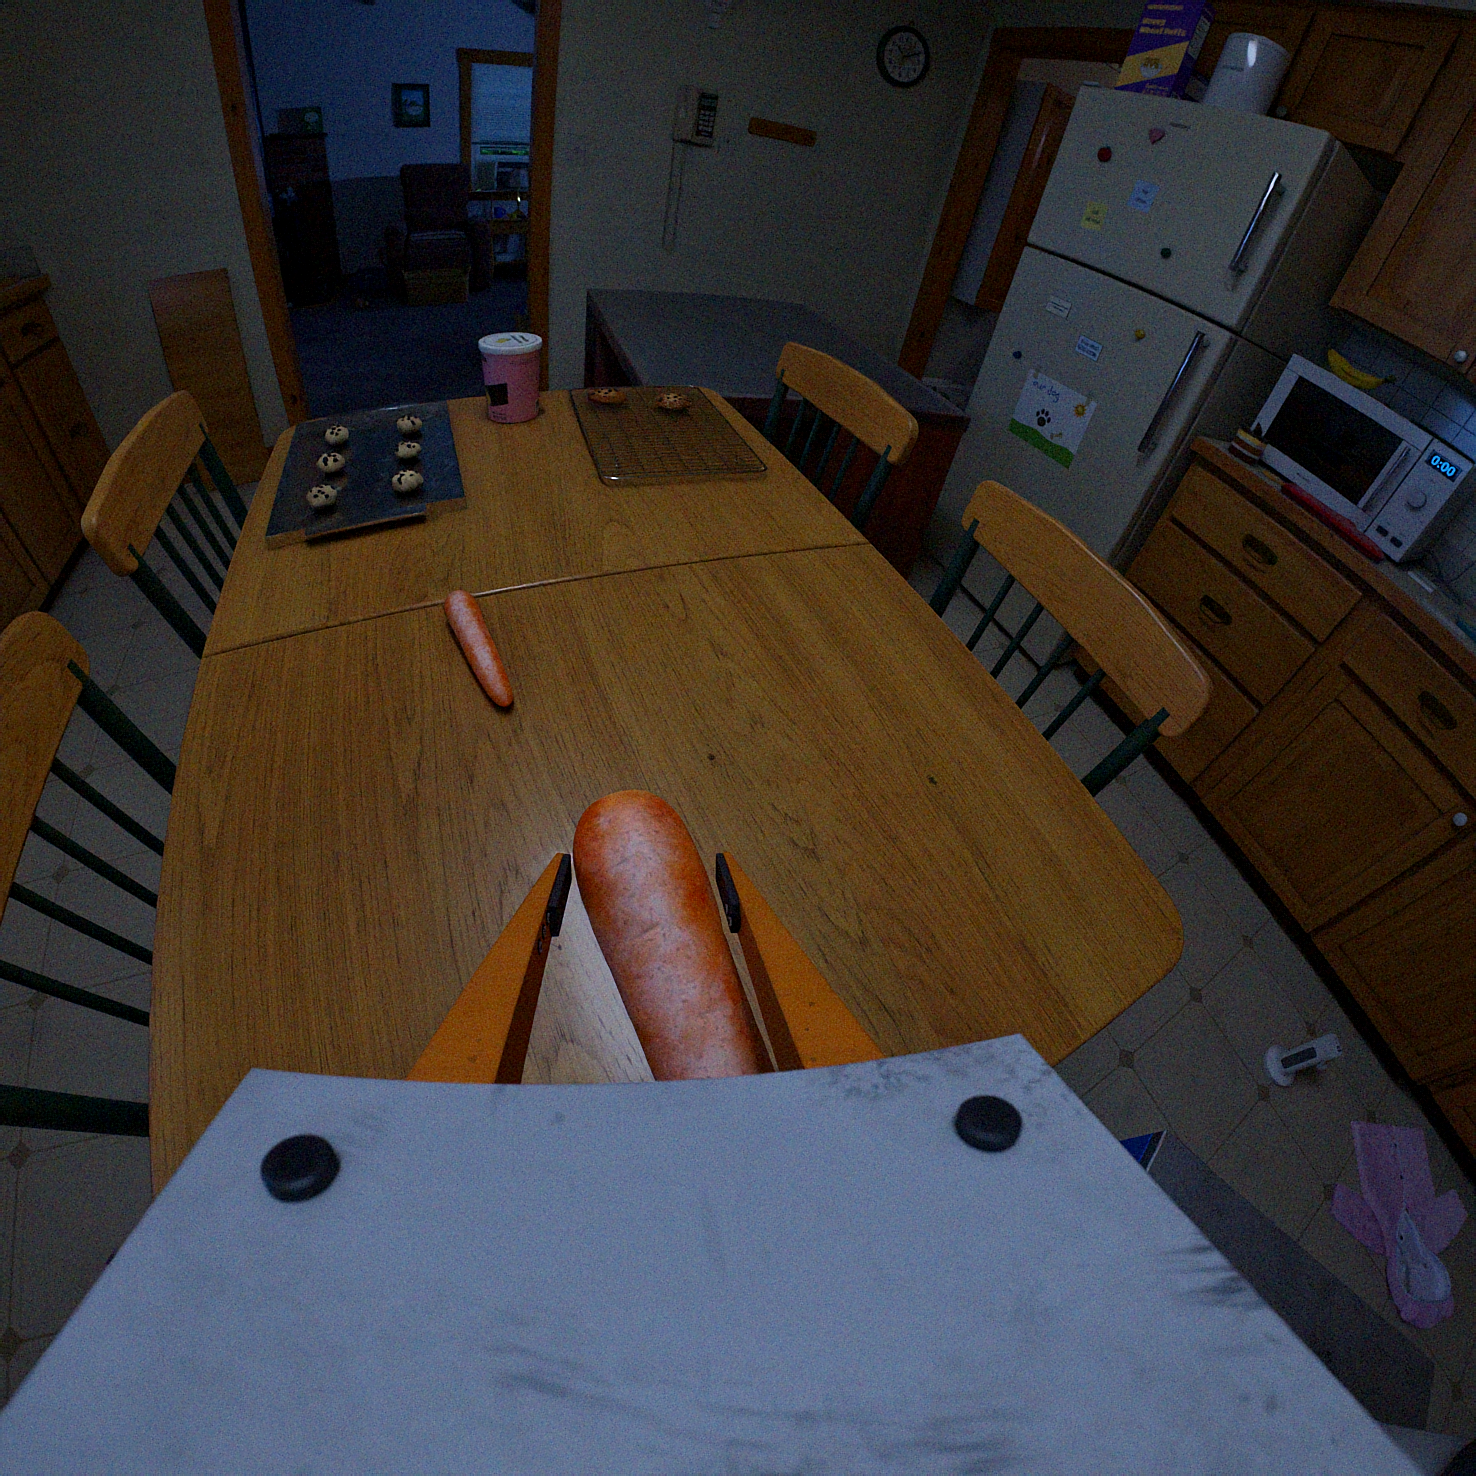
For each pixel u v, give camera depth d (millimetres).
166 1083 261
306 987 332
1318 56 838
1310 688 1256
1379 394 1251
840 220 2373
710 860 471
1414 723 1026
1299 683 1280
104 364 1379
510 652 572
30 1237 487
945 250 2545
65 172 941
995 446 1859
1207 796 1566
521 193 4525
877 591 761
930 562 2325
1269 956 1390
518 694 540
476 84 3607
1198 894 1492
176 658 1308
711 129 1829
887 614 732
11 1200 504
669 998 138
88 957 795
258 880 367
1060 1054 412
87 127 900
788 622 683
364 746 466
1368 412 1048
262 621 530
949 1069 57
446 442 837
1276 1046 1185
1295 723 1293
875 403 862
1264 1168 998
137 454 455
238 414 1734
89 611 1329
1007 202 2376
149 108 963
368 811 429
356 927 369
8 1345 388
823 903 465
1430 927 1032
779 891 465
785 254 2414
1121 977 464
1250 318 1092
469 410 931
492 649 535
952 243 2526
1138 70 1023
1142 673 576
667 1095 51
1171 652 546
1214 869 1565
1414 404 1176
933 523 2225
